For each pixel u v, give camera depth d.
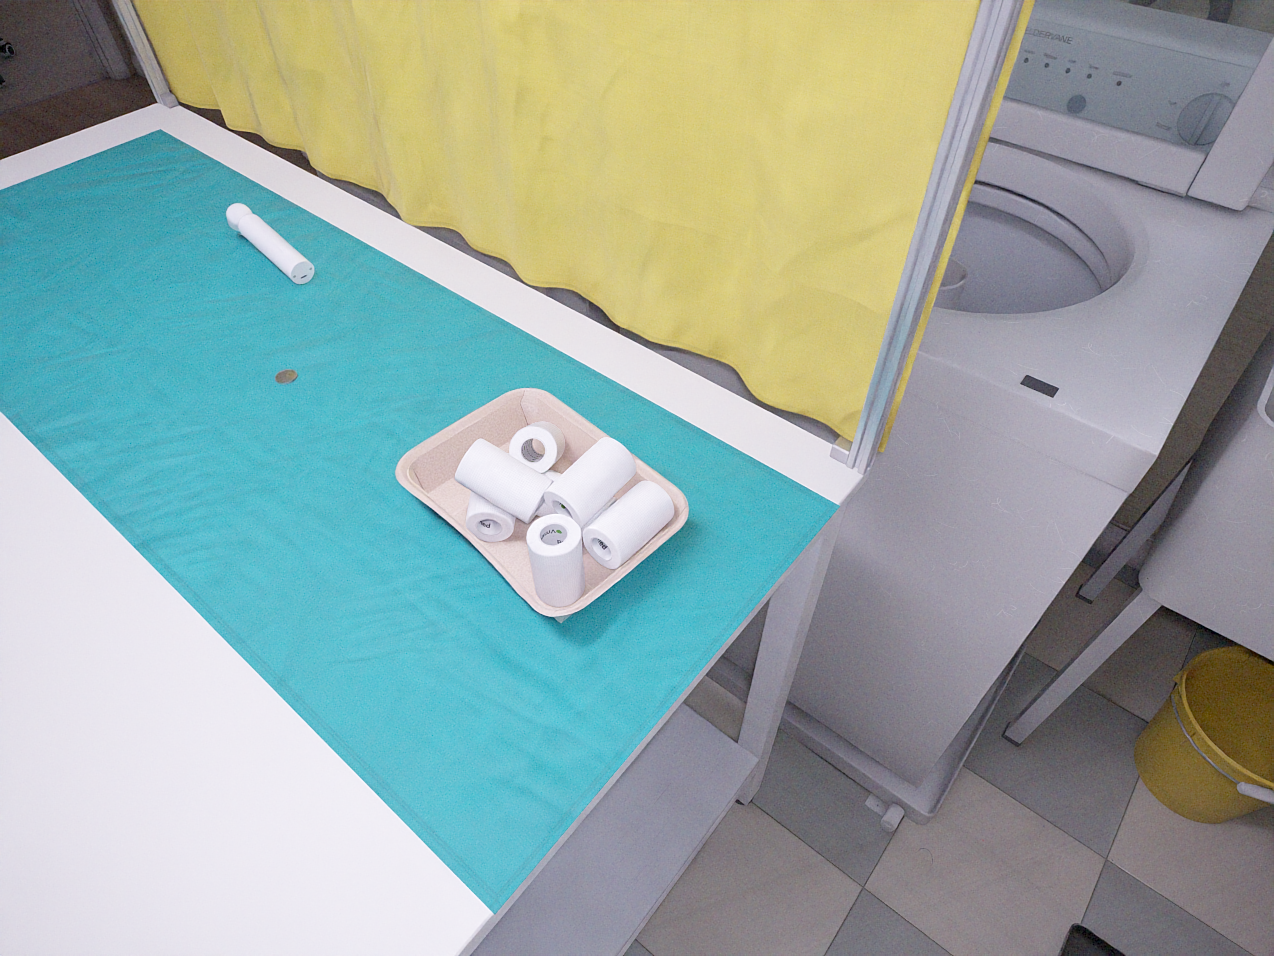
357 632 0.671
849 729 1.463
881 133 0.607
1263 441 0.872
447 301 0.978
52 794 0.584
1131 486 0.802
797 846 1.400
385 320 0.954
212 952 0.516
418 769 0.593
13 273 1.025
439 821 0.568
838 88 0.602
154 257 1.047
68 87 3.540
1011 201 1.229
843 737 1.495
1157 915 1.323
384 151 1.048
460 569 0.713
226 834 0.564
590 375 0.885
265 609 0.687
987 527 0.962
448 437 0.770
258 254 1.050
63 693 0.637
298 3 0.999
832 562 1.198
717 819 1.219
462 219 1.045
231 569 0.715
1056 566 0.929
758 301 0.788
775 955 1.290
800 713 1.559
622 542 0.657
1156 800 1.447
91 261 1.042
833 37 0.581
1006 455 0.882
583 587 0.687
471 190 0.985
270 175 1.191
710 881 1.363
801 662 1.430
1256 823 1.419
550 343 0.924
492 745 0.605
